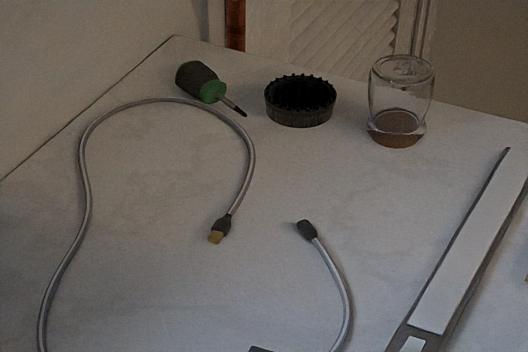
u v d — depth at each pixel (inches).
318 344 32.18
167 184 38.21
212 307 33.35
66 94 40.50
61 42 39.01
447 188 38.22
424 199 37.71
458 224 36.66
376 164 39.29
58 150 39.73
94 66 41.65
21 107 38.10
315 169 39.01
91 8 40.06
